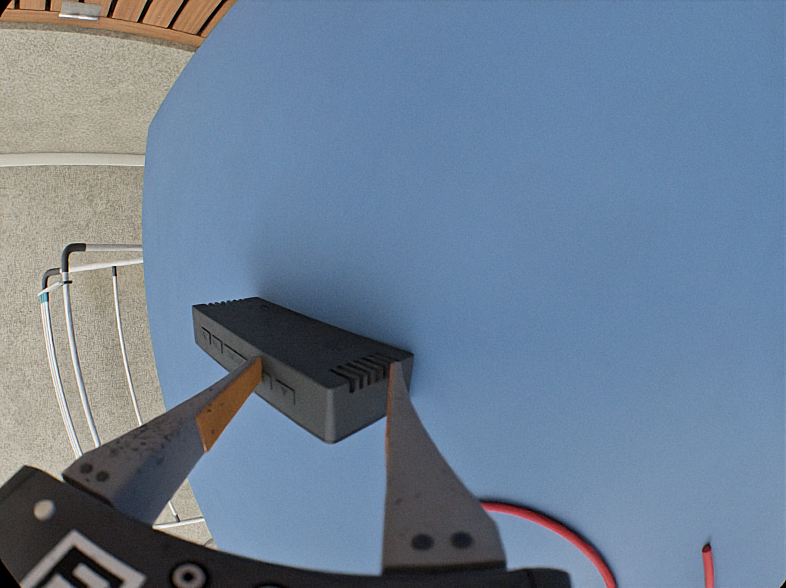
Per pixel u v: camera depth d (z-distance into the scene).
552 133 0.129
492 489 0.161
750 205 0.080
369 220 0.194
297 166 0.230
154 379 1.052
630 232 0.115
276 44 0.244
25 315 0.640
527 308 0.145
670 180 0.102
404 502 0.069
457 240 0.163
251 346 0.168
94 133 0.736
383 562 0.052
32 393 0.625
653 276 0.111
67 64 0.396
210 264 0.334
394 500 0.070
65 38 0.321
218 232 0.316
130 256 1.008
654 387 0.112
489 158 0.148
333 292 0.217
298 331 0.199
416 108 0.168
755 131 0.072
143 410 0.992
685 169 0.097
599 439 0.127
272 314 0.227
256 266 0.272
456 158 0.158
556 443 0.140
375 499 0.216
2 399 0.514
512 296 0.149
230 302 0.245
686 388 0.103
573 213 0.129
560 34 0.117
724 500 0.084
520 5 0.124
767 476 0.071
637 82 0.101
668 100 0.095
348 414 0.145
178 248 0.405
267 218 0.257
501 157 0.145
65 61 0.383
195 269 0.365
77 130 0.669
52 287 0.519
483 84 0.144
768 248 0.077
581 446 0.132
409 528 0.060
